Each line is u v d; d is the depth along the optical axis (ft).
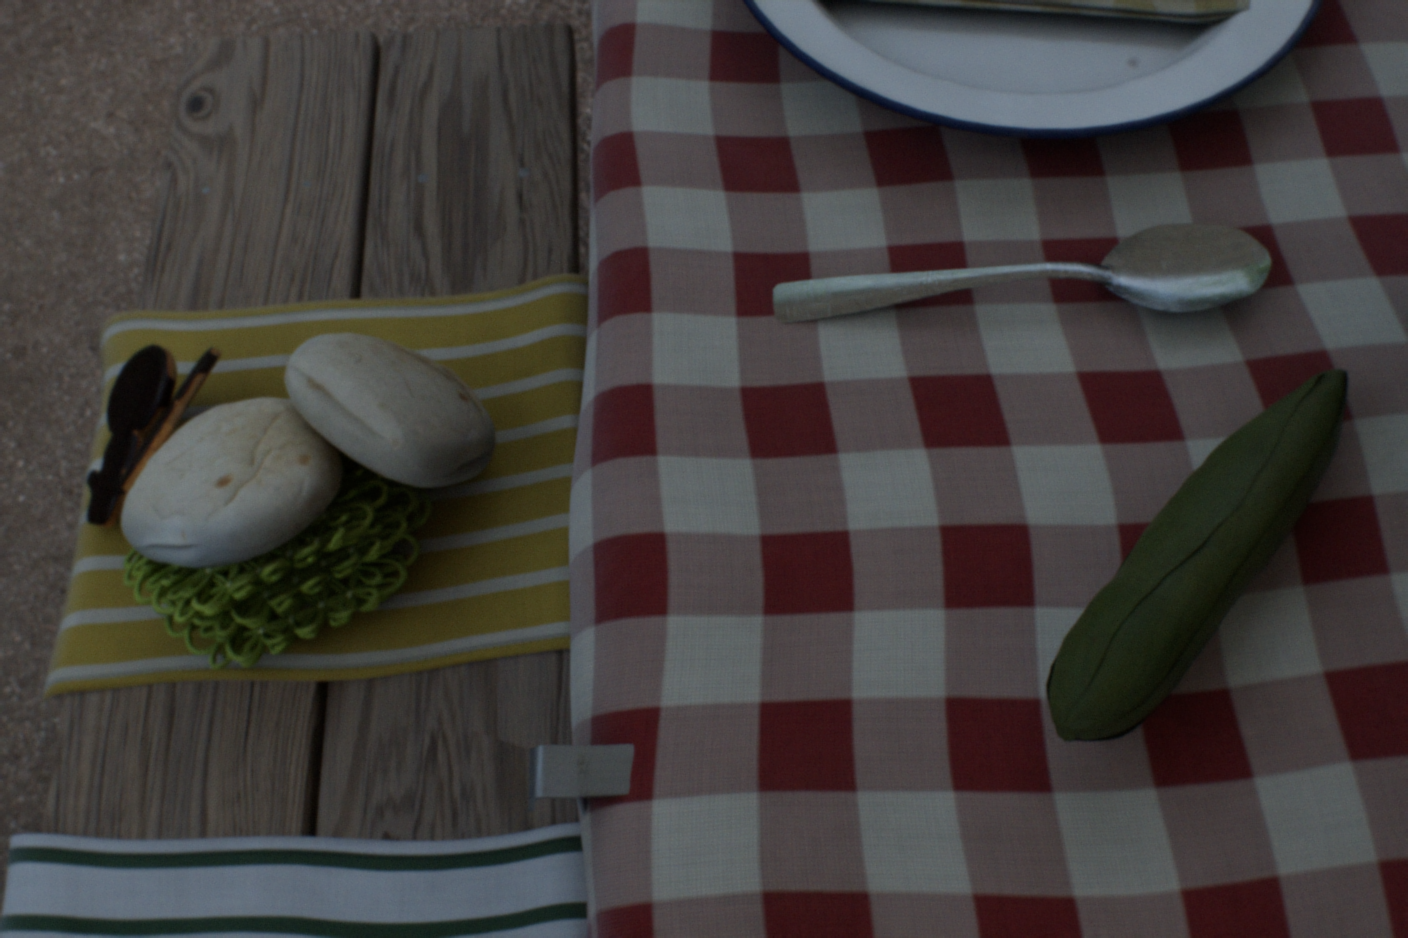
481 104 3.092
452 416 2.387
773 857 1.261
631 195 1.675
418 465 2.283
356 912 2.207
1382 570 1.418
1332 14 1.822
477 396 2.696
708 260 1.620
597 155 1.748
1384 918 1.246
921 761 1.324
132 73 5.230
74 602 2.495
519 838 2.257
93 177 4.972
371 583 2.422
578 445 1.596
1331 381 1.461
